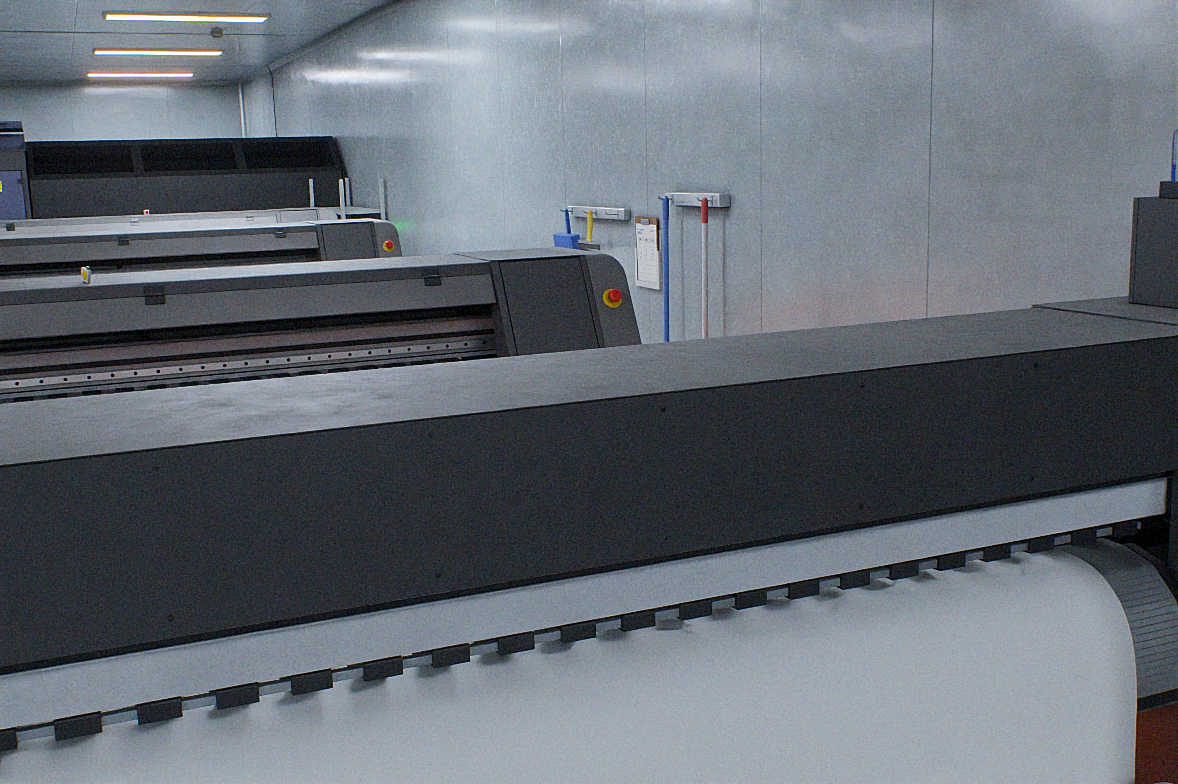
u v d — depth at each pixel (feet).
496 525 4.687
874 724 5.557
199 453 4.205
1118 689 6.128
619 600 5.228
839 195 13.439
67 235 19.173
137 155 34.322
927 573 6.265
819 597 5.968
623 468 4.867
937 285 12.068
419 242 29.517
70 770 4.489
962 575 6.225
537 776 4.938
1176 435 6.068
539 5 20.973
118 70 46.639
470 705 5.004
